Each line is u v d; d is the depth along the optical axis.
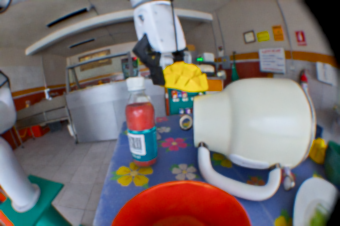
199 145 0.168
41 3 0.947
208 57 2.718
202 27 2.712
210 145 0.162
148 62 0.189
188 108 1.795
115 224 0.078
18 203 0.211
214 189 0.093
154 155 0.208
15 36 1.454
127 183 0.187
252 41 1.196
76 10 1.673
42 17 1.392
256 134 0.098
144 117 0.176
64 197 0.984
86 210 0.853
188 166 0.200
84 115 1.942
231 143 0.132
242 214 0.058
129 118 0.183
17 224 0.162
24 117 1.937
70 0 1.245
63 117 1.975
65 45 3.542
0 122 0.191
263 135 0.091
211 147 0.165
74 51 4.561
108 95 1.788
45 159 1.704
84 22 2.267
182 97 1.678
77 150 1.892
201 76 0.189
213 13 1.870
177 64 0.205
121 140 0.336
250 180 0.127
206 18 2.065
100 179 1.219
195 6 1.770
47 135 2.890
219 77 1.591
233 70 2.058
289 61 0.560
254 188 0.094
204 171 0.142
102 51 5.160
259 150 0.099
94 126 2.016
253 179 0.126
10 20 0.841
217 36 2.242
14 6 0.583
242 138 0.114
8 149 0.211
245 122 0.108
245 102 0.109
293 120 0.059
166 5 0.144
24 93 2.712
